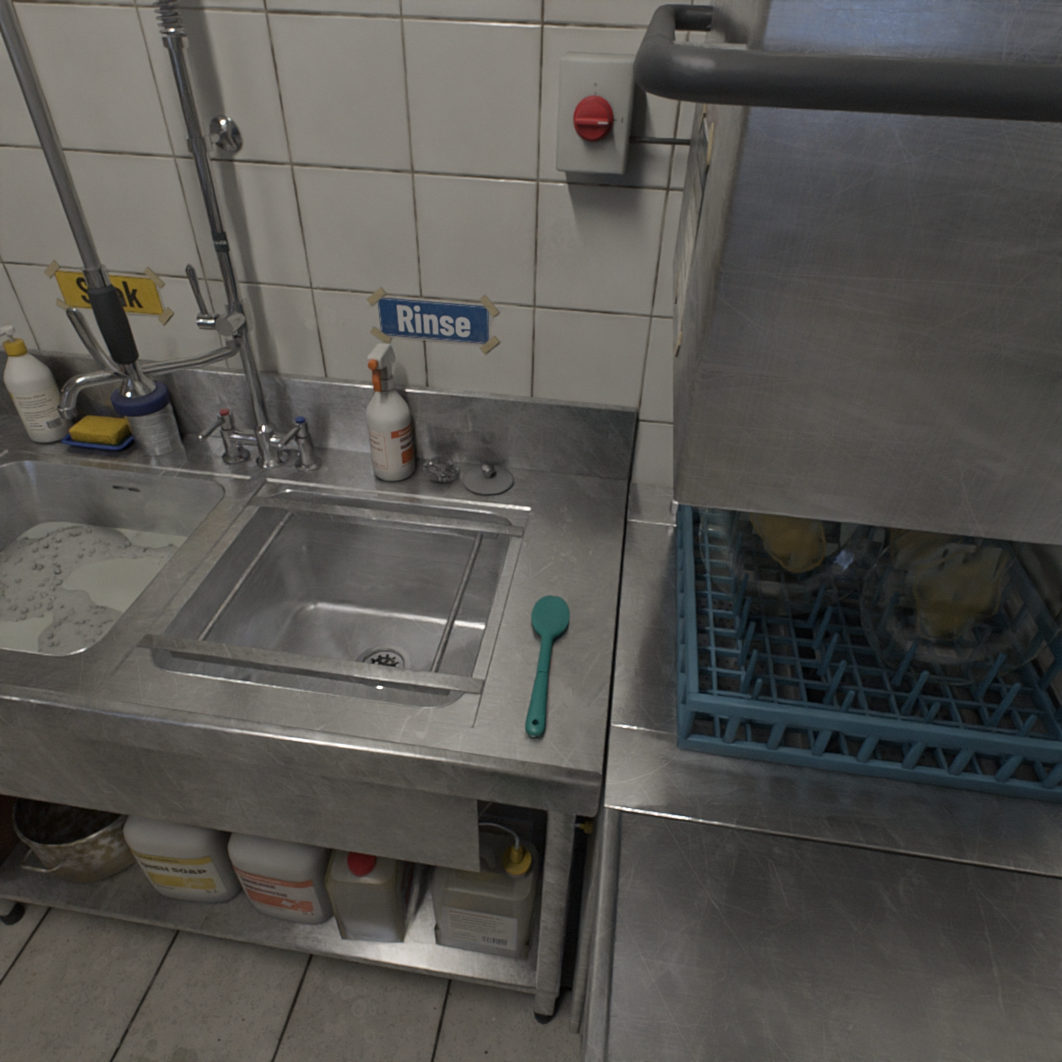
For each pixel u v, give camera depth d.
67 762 1.073
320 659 1.022
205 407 1.442
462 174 1.127
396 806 1.009
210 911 1.431
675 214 1.116
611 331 1.246
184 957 1.514
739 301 0.501
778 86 0.367
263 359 1.382
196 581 1.146
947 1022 0.687
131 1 1.051
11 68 1.132
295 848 1.289
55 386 1.417
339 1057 1.384
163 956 1.515
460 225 1.175
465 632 1.457
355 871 1.246
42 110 0.785
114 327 0.928
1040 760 0.903
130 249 1.286
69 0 1.063
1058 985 0.715
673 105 1.029
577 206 1.131
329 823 1.067
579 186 1.113
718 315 0.509
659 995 0.699
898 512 0.584
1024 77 0.352
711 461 0.582
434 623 1.472
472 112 1.073
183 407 1.450
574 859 1.703
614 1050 0.662
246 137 1.142
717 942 0.738
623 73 0.950
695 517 1.289
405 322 1.290
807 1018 0.687
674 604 1.129
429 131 1.097
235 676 1.276
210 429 1.317
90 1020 1.420
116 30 1.077
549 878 1.078
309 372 1.385
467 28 1.010
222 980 1.482
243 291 1.303
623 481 1.396
